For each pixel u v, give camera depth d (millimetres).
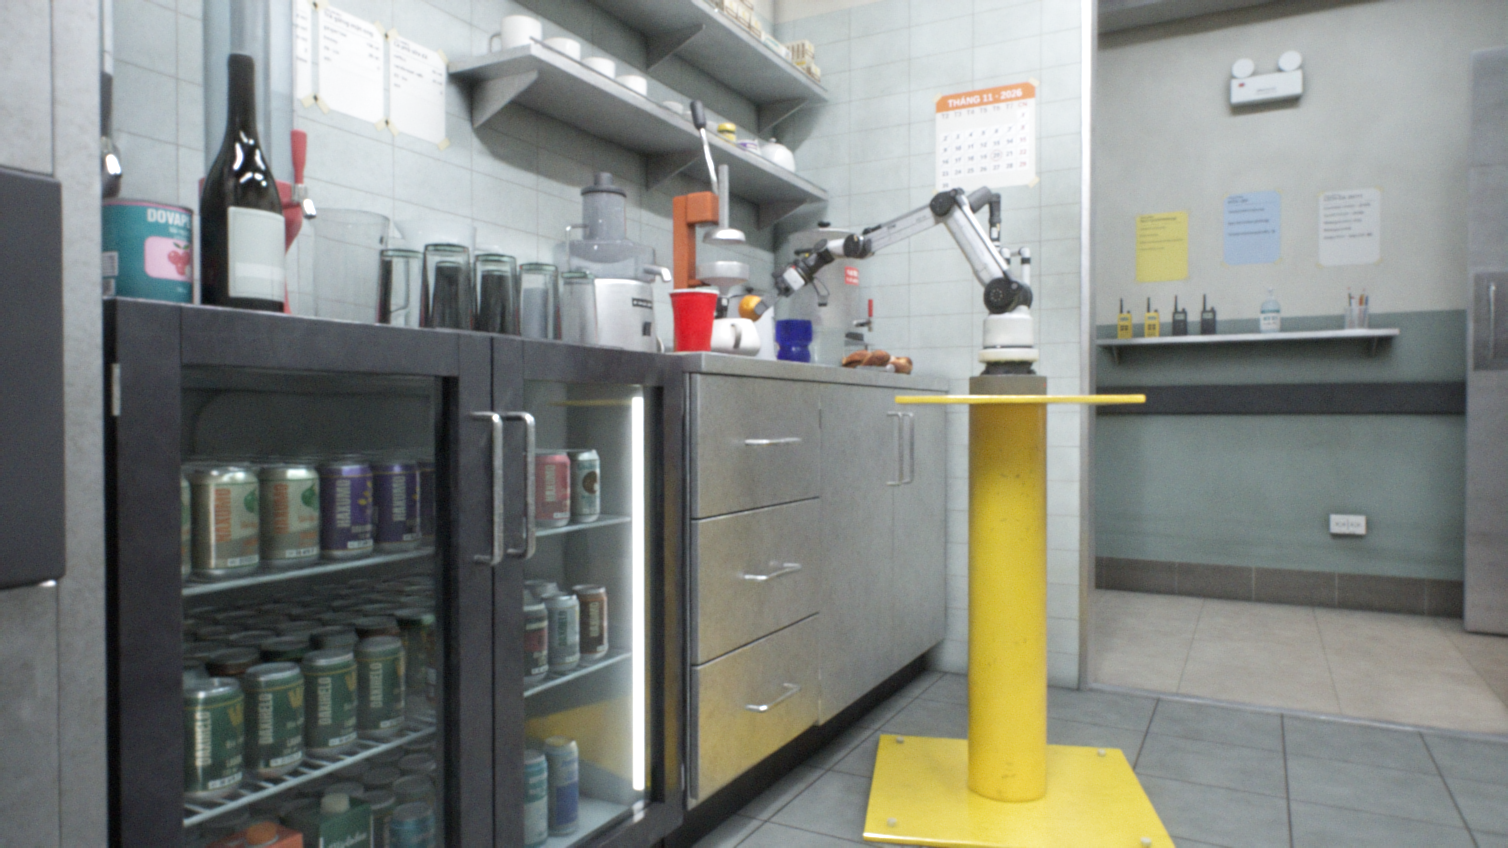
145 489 827
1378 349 3750
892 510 2445
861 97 2996
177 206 990
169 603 846
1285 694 2654
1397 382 3708
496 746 1211
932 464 2742
